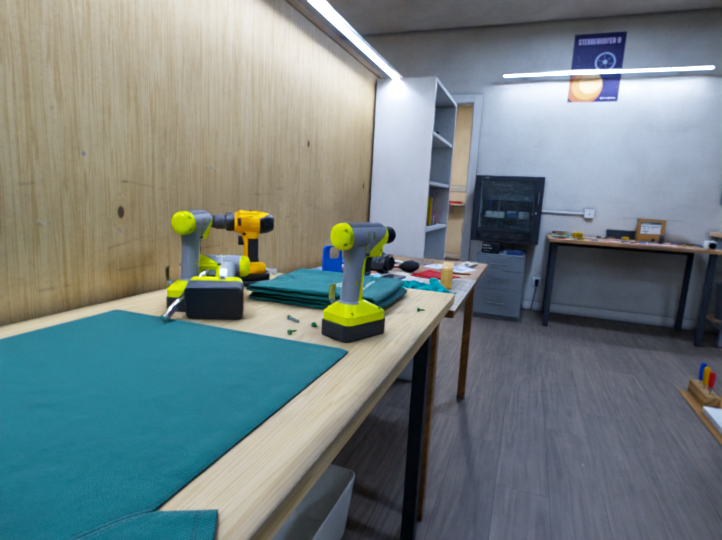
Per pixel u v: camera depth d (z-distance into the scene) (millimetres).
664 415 2407
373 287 1161
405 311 1072
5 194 813
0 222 810
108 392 572
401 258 2457
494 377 2811
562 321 4252
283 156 1692
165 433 484
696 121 3965
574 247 4443
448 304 1202
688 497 1726
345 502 1385
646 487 1775
